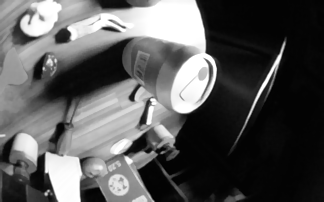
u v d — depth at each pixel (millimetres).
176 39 201
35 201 666
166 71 92
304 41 1022
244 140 2446
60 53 119
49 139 163
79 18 110
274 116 2607
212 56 381
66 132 158
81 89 161
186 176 1748
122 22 135
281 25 1383
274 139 2732
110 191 235
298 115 1772
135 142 291
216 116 444
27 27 62
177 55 91
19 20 58
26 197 566
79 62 141
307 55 1093
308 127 1450
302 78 1433
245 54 332
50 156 166
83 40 129
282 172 1638
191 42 221
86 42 132
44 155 167
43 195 890
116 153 271
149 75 108
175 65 90
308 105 1404
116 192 234
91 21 108
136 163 348
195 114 632
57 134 169
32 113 127
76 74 146
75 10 101
